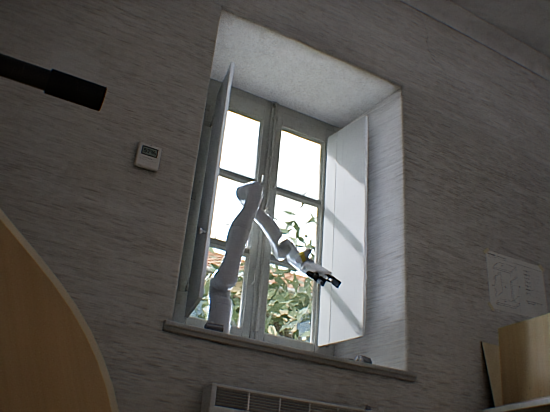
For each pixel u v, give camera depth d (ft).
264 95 10.785
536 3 11.536
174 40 8.520
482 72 11.865
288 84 10.541
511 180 11.018
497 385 8.829
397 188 9.740
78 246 6.801
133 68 8.024
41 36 7.540
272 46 9.822
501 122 11.542
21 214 6.619
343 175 10.301
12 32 7.364
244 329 8.968
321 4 10.300
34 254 1.009
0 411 0.894
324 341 9.264
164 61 8.305
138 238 7.184
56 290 1.004
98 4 8.133
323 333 9.344
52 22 7.690
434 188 9.928
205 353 7.049
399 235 9.350
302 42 9.747
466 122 10.999
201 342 7.077
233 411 6.583
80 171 7.141
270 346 7.390
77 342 0.989
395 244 9.352
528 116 12.090
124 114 7.705
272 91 10.695
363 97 10.758
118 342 6.618
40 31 7.559
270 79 10.450
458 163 10.457
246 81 10.504
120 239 7.072
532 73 12.804
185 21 8.743
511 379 8.349
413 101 10.492
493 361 9.066
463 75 11.508
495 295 9.700
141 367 6.635
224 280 8.132
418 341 8.603
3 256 0.981
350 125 10.625
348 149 10.437
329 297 9.524
